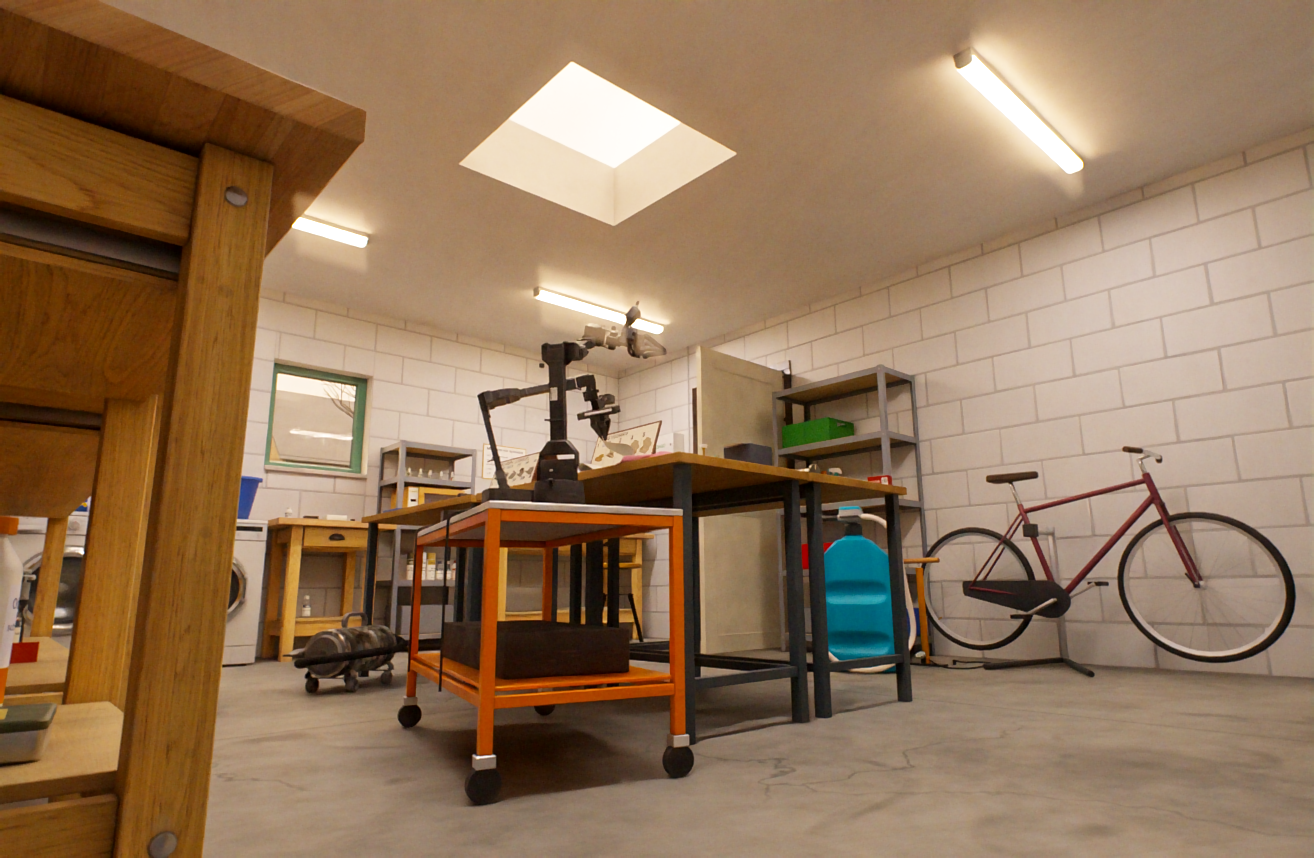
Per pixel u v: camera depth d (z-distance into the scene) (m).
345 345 5.641
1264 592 3.486
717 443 5.184
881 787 1.577
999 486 4.464
